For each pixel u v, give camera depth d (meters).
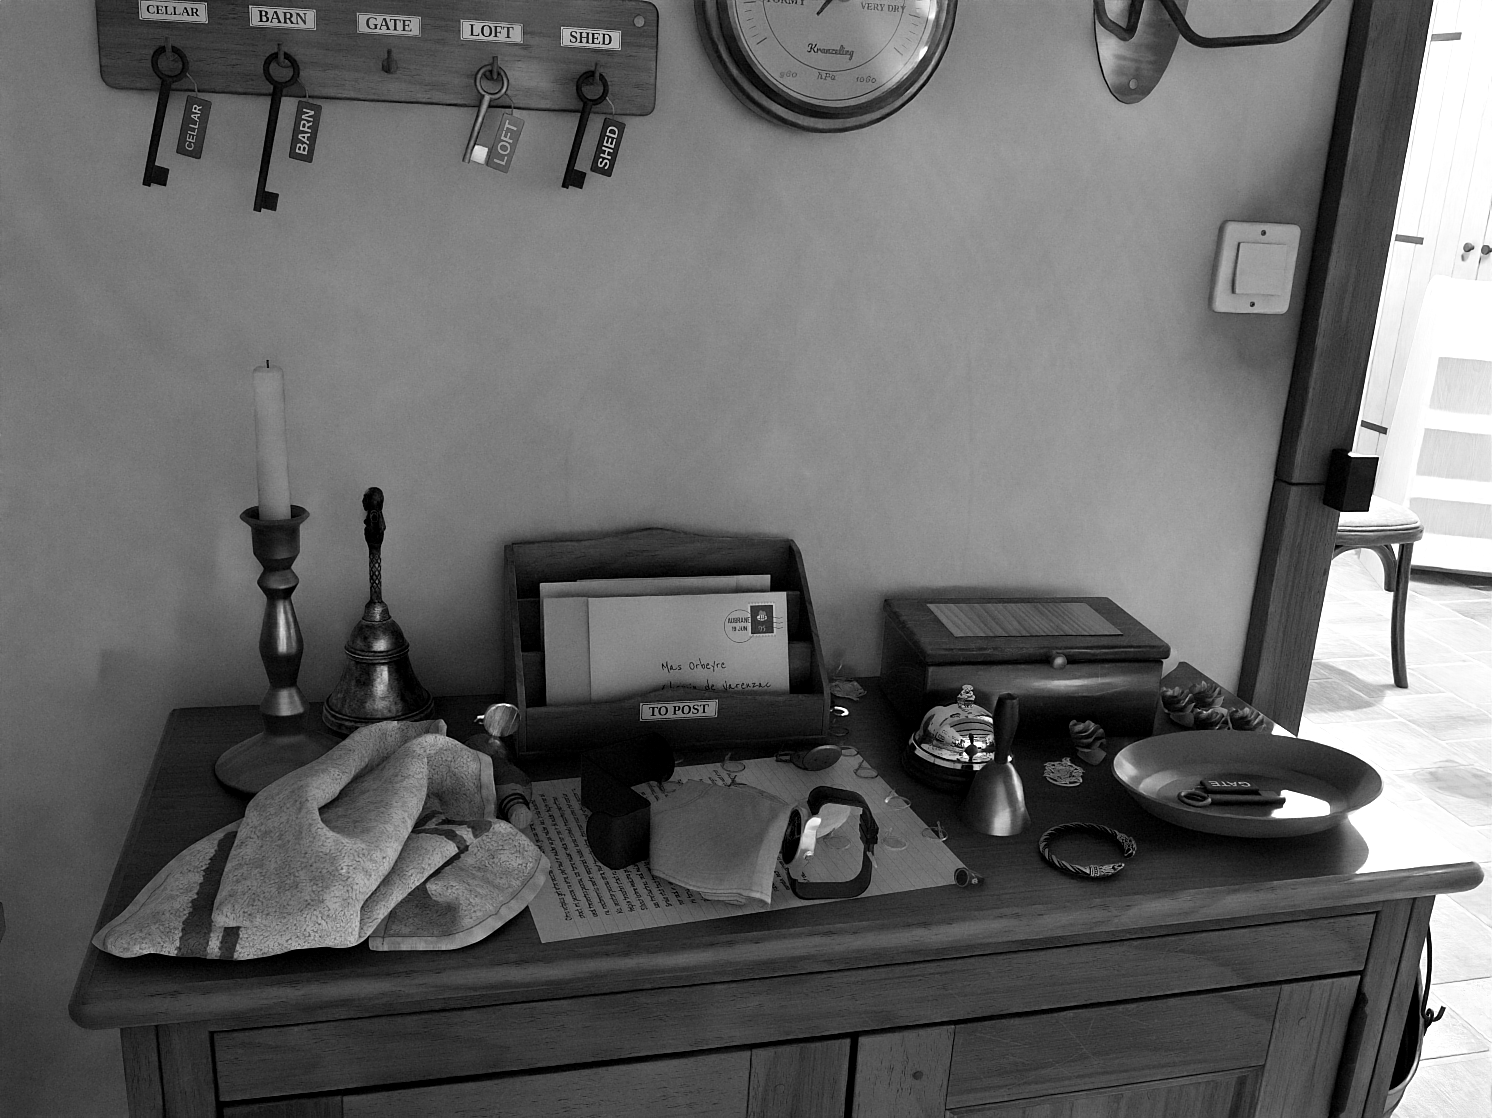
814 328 1.174
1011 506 1.273
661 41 1.072
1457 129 5.043
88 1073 1.216
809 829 0.862
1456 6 5.025
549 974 0.808
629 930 0.840
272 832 0.823
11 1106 1.207
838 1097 0.918
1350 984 1.006
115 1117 1.236
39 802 1.131
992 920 0.881
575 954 0.816
